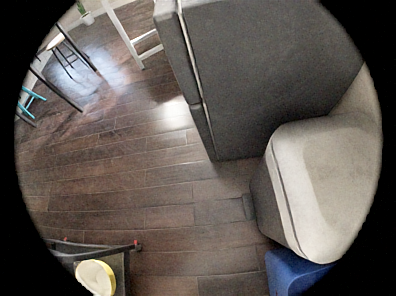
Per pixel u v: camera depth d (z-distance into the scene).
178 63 0.341
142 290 0.773
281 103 0.501
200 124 0.570
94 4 2.501
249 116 0.553
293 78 0.406
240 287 0.707
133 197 1.019
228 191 0.924
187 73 0.368
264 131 0.665
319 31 0.285
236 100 0.471
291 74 0.393
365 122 0.335
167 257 0.832
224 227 0.847
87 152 1.258
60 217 1.055
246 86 0.422
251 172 0.944
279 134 0.379
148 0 2.434
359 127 0.332
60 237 0.986
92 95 1.568
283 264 0.466
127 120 1.313
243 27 0.280
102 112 1.421
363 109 0.431
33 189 1.222
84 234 0.969
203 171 1.004
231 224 0.847
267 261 0.650
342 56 0.339
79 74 1.822
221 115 0.532
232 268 0.754
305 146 0.343
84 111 1.487
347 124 0.343
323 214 0.280
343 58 0.344
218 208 0.895
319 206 0.287
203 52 0.323
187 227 0.883
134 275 0.815
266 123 0.607
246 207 0.815
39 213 1.104
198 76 0.397
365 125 0.331
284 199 0.338
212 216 0.883
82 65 1.906
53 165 1.282
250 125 0.610
